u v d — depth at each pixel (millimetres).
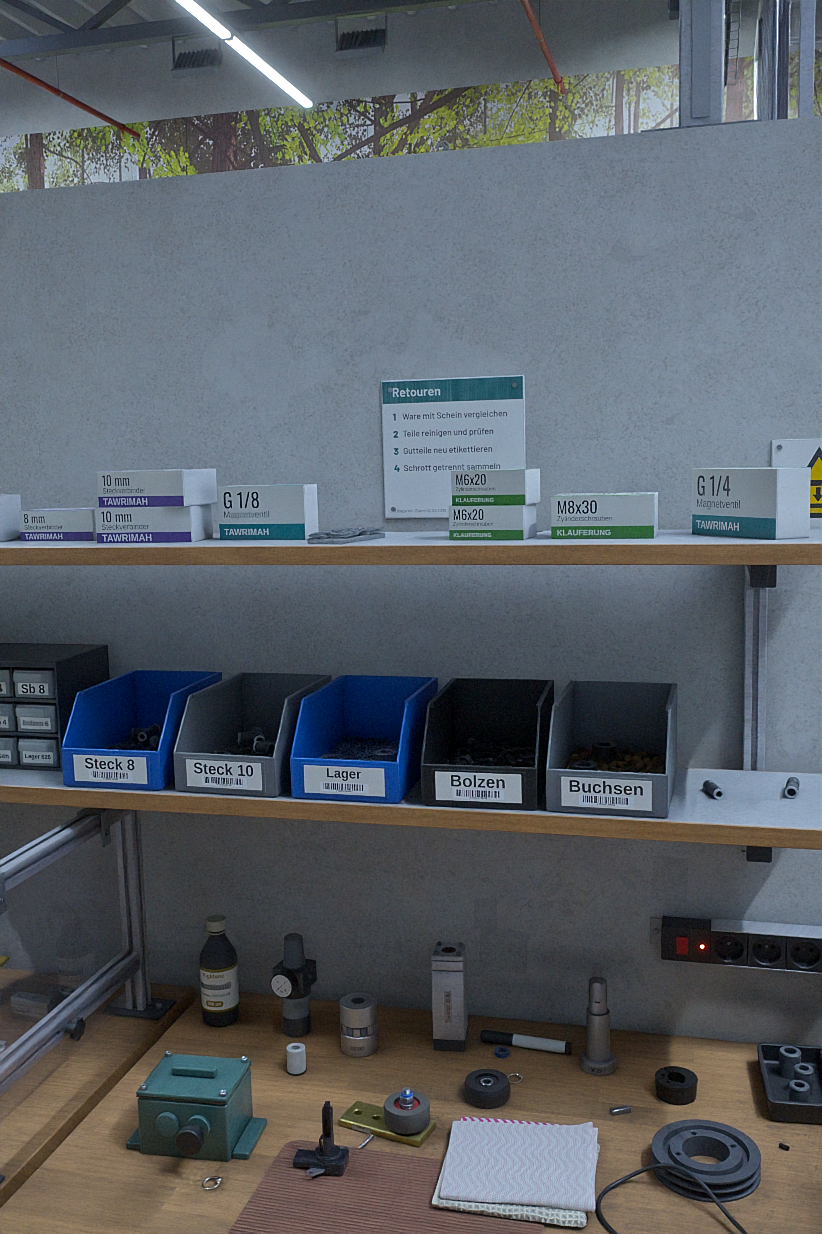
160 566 1846
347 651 1785
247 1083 1513
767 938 1639
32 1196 1389
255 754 1669
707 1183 1343
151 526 1604
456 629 1736
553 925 1762
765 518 1395
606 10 8209
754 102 7280
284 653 1812
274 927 1882
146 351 1801
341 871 1839
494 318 1659
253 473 1784
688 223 1576
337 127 8805
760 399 1583
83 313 1819
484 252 1650
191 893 1913
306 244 1714
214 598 1829
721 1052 1678
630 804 1428
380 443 1727
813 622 1605
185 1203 1368
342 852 1834
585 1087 1595
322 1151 1420
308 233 1711
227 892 1895
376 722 1740
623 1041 1716
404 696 1723
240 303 1752
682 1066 1642
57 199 1804
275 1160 1442
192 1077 1486
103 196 1784
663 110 8204
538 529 1685
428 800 1494
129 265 1789
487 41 8443
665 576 1648
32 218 1819
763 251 1556
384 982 1846
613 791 1432
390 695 1728
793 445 1577
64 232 1809
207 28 7275
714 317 1584
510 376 1662
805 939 1624
